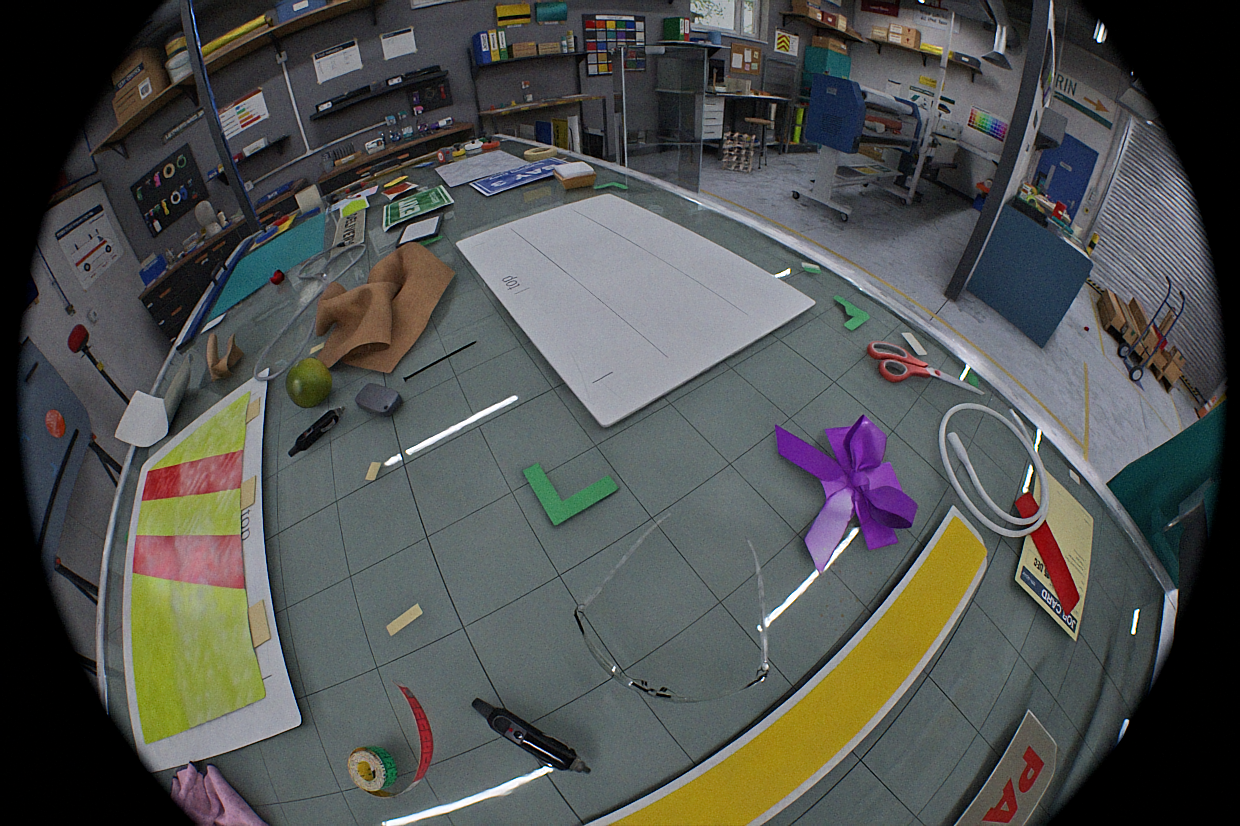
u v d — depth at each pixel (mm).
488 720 200
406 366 494
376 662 240
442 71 2326
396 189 1147
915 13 3007
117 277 1158
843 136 2427
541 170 1054
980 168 3873
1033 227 1510
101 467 826
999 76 2587
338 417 409
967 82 3149
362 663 237
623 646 264
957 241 2969
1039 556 238
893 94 4460
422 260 568
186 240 1739
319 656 233
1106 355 1746
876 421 400
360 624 262
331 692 212
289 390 389
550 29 2664
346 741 182
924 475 344
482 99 2880
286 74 1602
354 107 2226
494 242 707
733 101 4384
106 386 1004
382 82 2223
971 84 3111
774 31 3738
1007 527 281
